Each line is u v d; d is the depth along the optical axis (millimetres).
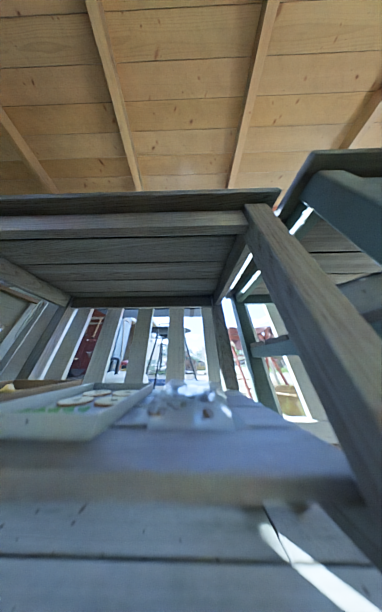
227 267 413
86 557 225
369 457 89
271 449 135
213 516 281
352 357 106
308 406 456
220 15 642
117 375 760
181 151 1024
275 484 103
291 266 164
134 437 157
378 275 225
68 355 568
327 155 206
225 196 257
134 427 187
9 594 188
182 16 643
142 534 252
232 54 719
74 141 981
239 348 1359
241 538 246
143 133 949
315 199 223
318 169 221
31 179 1172
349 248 378
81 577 202
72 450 135
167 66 746
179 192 255
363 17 645
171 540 244
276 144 994
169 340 594
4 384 374
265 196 257
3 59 729
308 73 763
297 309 144
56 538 247
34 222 268
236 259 340
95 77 773
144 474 107
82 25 660
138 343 589
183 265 443
